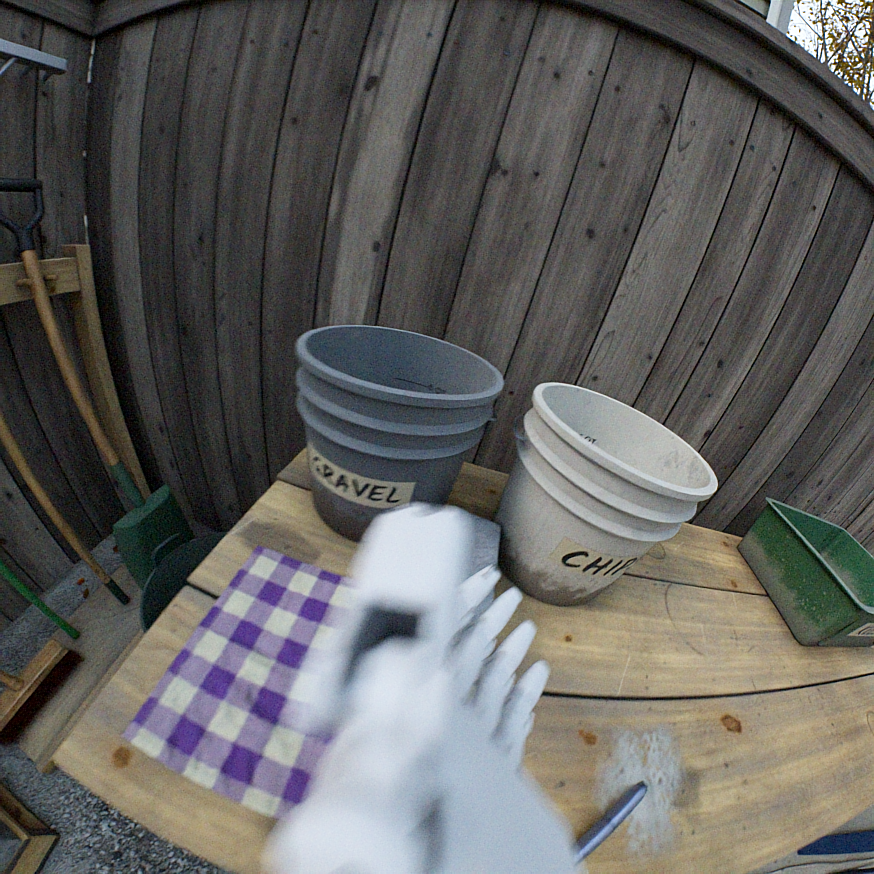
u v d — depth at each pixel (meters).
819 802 0.129
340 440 0.284
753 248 0.387
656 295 0.468
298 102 0.366
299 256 0.514
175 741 0.142
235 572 0.293
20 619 0.467
